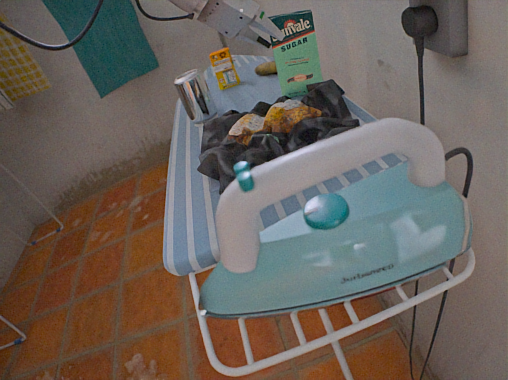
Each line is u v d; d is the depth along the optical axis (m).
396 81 0.539
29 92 1.583
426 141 0.252
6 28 0.251
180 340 1.311
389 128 0.240
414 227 0.271
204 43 2.128
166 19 0.472
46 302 1.665
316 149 0.239
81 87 1.967
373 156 0.246
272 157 0.452
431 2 0.311
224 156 0.426
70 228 2.241
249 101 0.694
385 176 0.307
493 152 0.373
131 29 1.612
